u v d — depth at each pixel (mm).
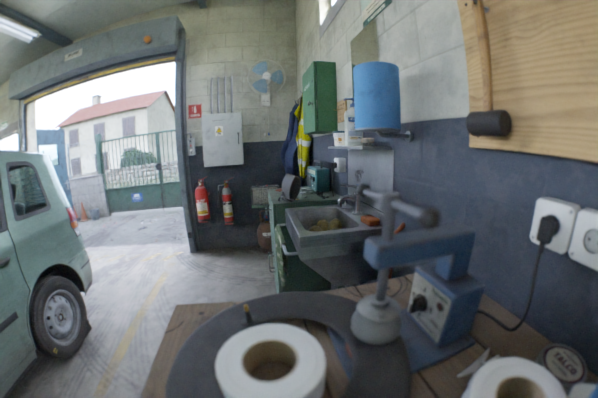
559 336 255
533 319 327
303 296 485
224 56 2387
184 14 2116
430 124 647
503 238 428
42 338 730
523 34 262
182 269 2367
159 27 1820
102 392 803
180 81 2286
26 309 712
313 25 1723
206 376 291
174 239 3229
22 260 710
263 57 2486
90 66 1770
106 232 3472
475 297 308
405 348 316
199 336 376
